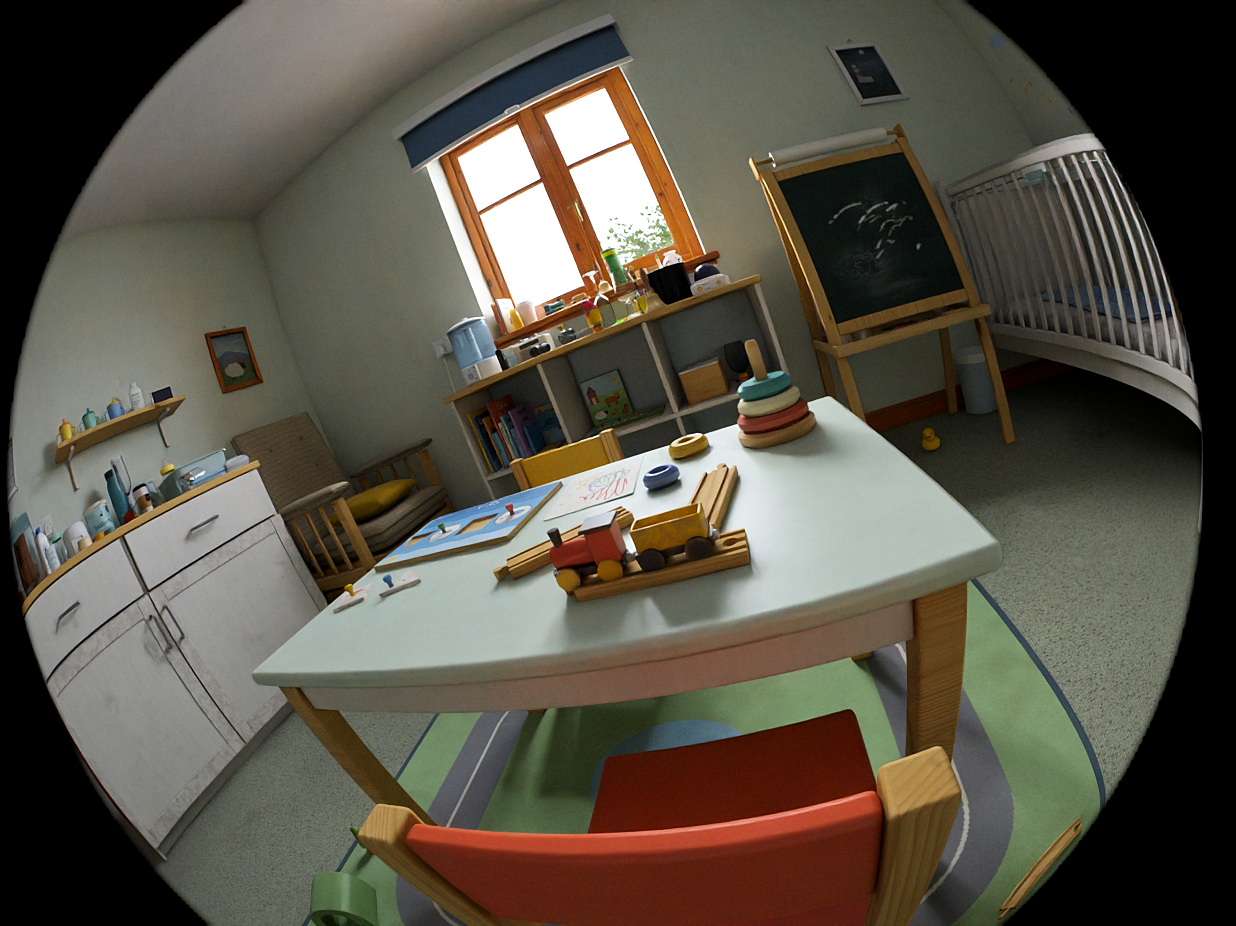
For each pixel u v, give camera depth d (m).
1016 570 0.753
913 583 0.246
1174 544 0.416
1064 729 0.388
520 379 2.058
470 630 0.407
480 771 0.864
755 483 0.484
